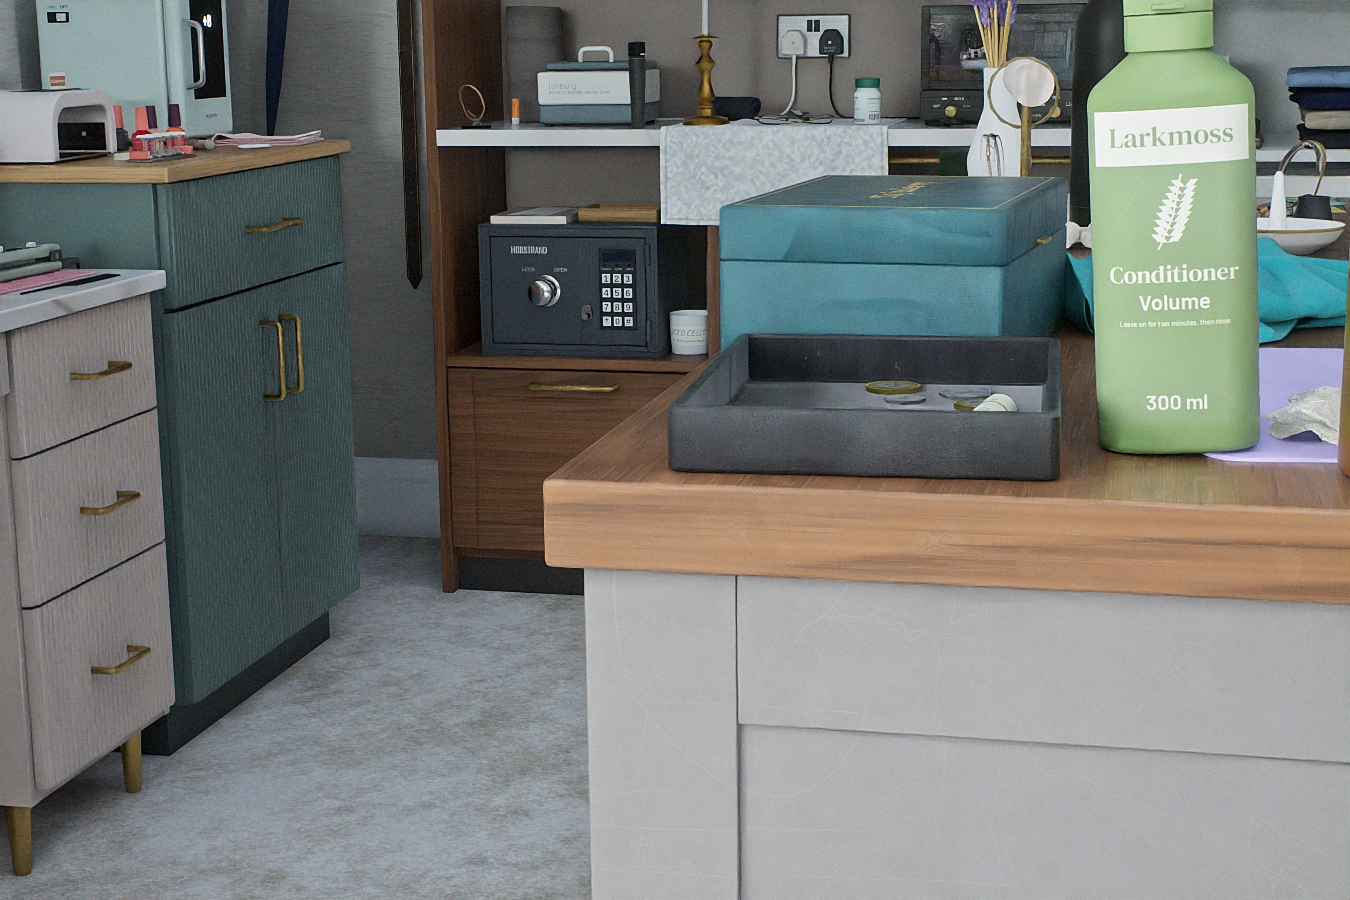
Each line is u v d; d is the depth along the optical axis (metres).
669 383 3.925
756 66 4.179
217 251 3.186
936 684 0.901
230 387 3.245
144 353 2.926
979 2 2.199
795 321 1.152
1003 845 0.912
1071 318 1.333
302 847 2.850
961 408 1.029
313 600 3.592
